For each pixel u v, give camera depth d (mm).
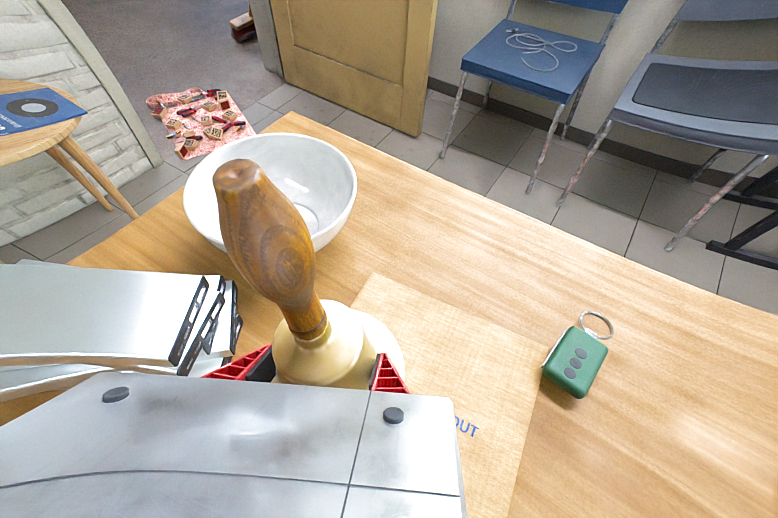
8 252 1542
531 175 1900
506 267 393
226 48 2519
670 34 1625
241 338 339
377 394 127
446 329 345
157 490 89
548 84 1470
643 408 316
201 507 85
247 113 2125
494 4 1855
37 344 254
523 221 430
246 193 102
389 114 2032
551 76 1503
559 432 302
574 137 2048
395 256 397
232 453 100
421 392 312
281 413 116
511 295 373
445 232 418
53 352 251
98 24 2557
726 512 284
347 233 413
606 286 383
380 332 236
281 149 409
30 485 95
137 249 392
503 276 386
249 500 86
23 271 285
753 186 1756
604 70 1793
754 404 325
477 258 398
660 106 1386
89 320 264
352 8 1769
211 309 288
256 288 130
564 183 1872
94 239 1589
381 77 1926
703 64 1535
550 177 1895
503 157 1973
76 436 108
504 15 1862
